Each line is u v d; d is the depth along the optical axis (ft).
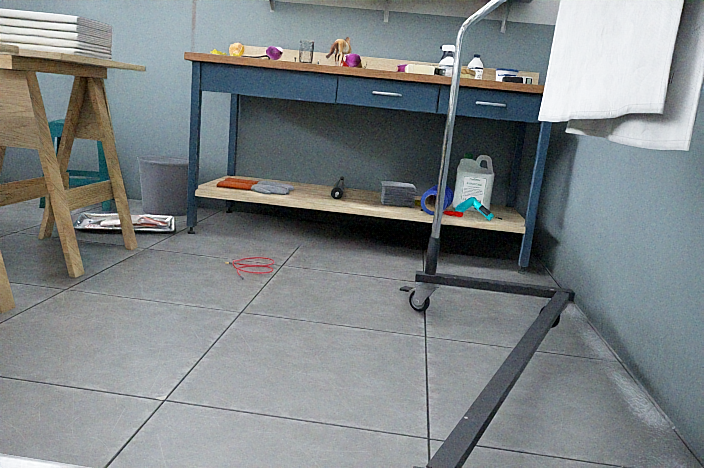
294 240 9.726
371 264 8.752
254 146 11.302
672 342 5.008
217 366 5.038
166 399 4.430
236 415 4.307
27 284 6.536
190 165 9.245
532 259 10.082
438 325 6.526
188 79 11.167
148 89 11.287
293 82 8.844
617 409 4.984
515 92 8.543
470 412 3.715
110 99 11.406
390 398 4.784
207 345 5.432
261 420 4.273
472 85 8.490
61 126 10.145
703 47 2.392
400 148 11.020
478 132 10.812
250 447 3.935
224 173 11.475
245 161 11.382
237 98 10.923
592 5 3.514
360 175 11.205
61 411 4.136
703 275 4.629
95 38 7.054
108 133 8.013
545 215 10.110
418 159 11.028
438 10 10.448
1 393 4.289
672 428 4.741
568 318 7.180
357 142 11.081
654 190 5.743
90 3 11.062
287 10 10.716
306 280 7.671
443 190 6.522
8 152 11.853
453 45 10.046
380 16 10.570
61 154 8.049
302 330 6.004
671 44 2.440
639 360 5.625
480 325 6.657
